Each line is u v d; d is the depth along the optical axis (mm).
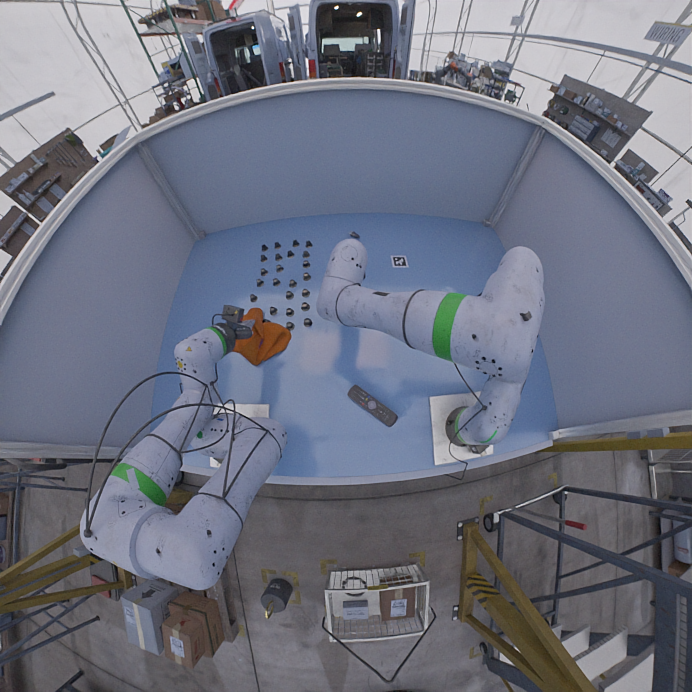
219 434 561
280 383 878
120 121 2538
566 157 491
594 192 438
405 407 841
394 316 437
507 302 299
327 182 981
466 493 1358
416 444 796
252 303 997
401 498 1375
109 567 945
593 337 590
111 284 599
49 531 1010
